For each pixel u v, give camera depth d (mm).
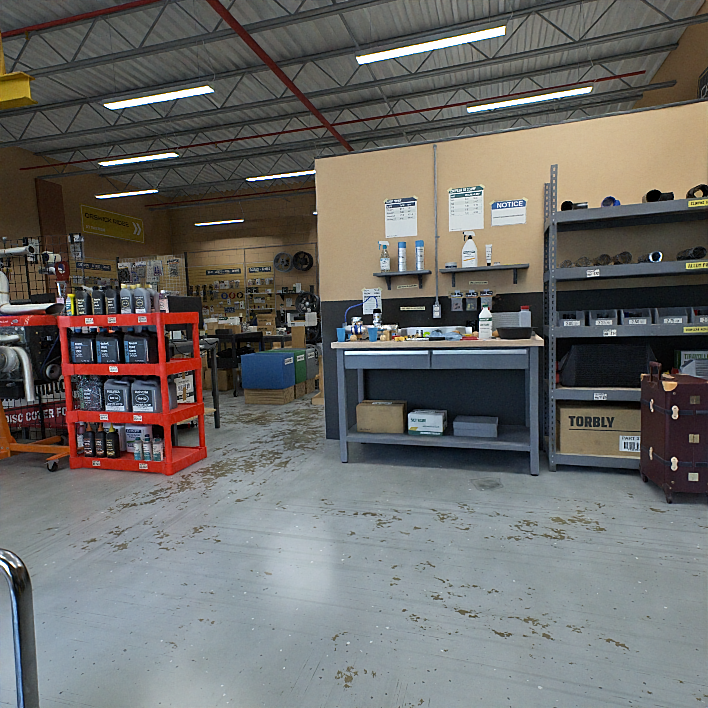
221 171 10409
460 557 2167
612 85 6998
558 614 1761
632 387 3163
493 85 6885
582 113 8042
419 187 3804
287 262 11655
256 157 9337
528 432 3493
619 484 2987
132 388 3513
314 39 5582
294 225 11520
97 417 3598
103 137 8335
